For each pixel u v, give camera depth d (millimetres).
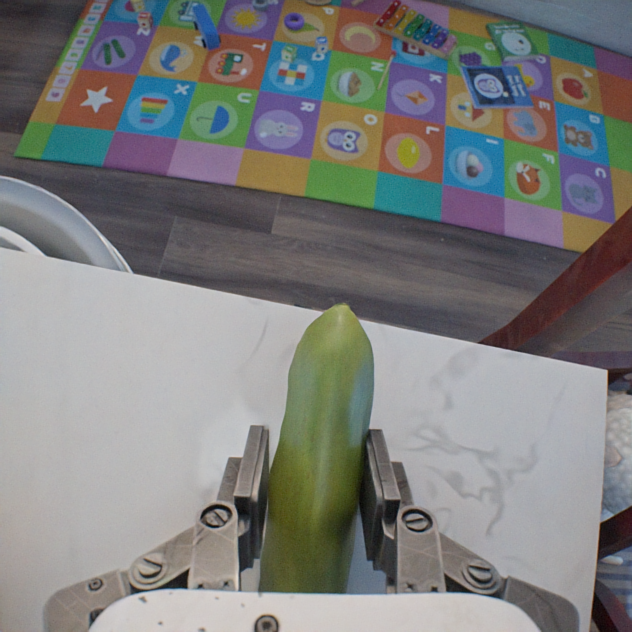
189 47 1332
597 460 187
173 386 180
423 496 177
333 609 81
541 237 1259
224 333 188
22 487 164
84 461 169
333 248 1197
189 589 91
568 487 183
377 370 189
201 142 1241
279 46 1361
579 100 1424
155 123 1247
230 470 140
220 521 113
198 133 1248
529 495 181
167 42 1332
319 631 76
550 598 98
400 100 1342
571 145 1364
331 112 1306
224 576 95
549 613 94
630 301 261
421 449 182
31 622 151
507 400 191
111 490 167
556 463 185
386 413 185
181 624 75
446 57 1389
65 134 1214
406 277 1194
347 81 1344
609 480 368
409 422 185
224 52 1337
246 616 78
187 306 189
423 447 183
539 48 1473
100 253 288
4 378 174
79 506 164
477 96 1365
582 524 179
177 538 111
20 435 169
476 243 1240
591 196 1318
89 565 159
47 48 1302
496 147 1329
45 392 174
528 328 363
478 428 187
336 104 1316
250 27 1375
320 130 1285
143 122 1244
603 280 247
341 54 1373
